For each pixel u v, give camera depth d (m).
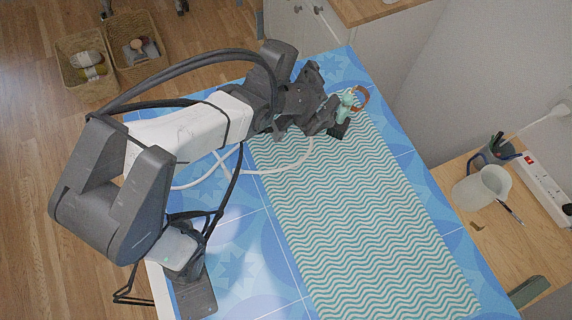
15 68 1.988
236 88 0.515
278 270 0.700
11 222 1.623
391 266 0.708
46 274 1.532
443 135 1.493
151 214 0.338
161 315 0.664
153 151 0.319
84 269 1.545
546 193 1.002
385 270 0.705
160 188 0.327
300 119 0.645
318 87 0.606
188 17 2.184
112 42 1.916
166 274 0.627
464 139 1.383
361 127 0.842
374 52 1.256
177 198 0.758
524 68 1.033
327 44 1.287
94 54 1.876
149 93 1.940
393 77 1.497
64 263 1.554
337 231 0.735
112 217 0.323
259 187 0.773
